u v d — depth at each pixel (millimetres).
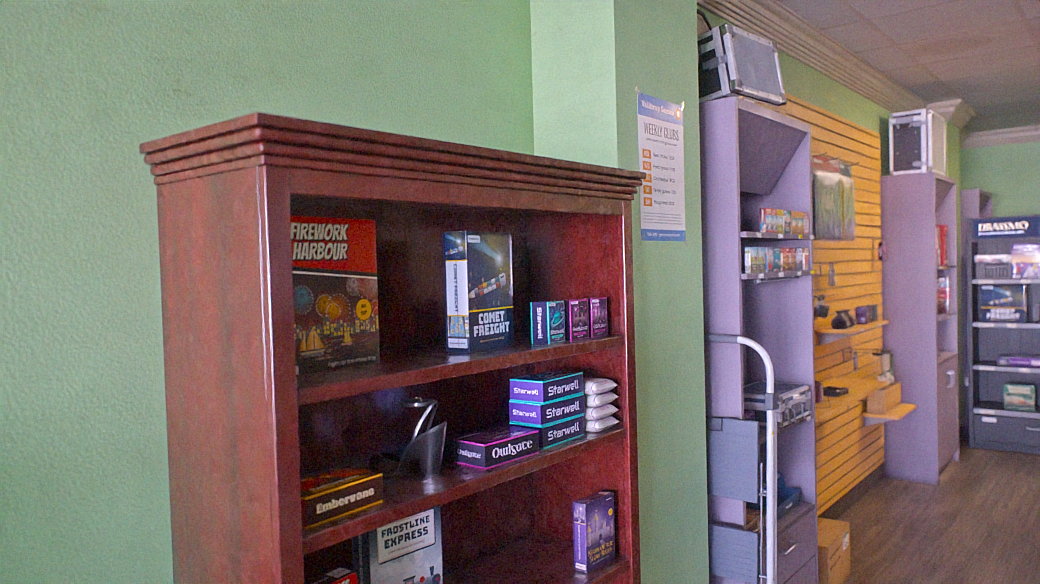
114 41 1362
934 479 5159
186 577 1404
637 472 2064
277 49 1619
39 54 1269
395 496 1474
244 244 1234
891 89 5303
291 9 1647
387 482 1573
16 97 1243
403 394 1879
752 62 2825
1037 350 6111
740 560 2555
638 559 2066
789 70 3980
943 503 4764
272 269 1199
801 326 3220
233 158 1228
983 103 6070
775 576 2516
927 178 5111
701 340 2524
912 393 5223
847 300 4680
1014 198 7427
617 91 2124
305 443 1658
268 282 1196
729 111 2607
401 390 1874
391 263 1850
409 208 1857
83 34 1322
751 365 3366
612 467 2098
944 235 5405
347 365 1508
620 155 2135
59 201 1292
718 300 2660
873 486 5154
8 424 1233
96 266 1337
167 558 1433
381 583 1590
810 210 3181
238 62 1549
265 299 1203
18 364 1244
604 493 2051
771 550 2493
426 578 1678
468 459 1687
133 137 1387
